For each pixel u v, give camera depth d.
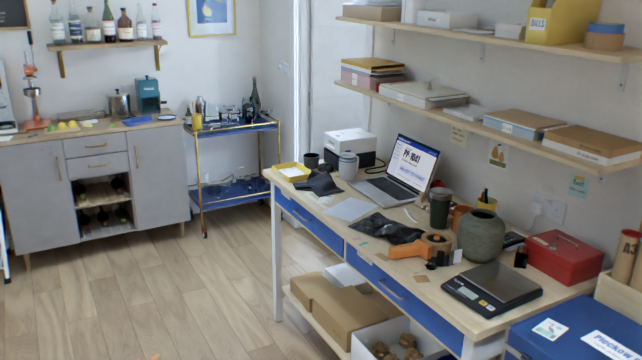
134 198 3.593
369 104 2.923
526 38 1.671
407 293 1.800
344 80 2.700
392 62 2.597
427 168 2.357
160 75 3.842
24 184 3.226
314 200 2.341
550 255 1.747
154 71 3.813
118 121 3.543
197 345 2.791
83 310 3.063
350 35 3.708
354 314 2.528
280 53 3.841
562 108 1.877
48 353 2.710
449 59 2.336
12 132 3.239
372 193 2.389
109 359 2.677
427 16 2.116
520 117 1.885
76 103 3.628
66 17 3.429
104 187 3.770
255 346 2.790
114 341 2.809
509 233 1.991
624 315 1.545
